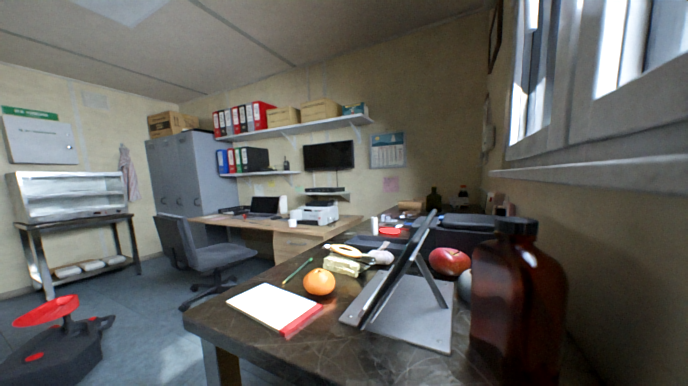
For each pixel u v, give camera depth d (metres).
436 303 0.366
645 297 0.186
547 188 0.397
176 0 1.253
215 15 1.370
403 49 1.626
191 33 1.535
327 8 1.347
